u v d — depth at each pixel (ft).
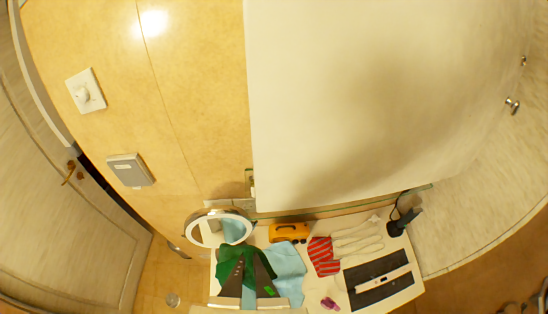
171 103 0.948
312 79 0.337
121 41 0.650
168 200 1.675
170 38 0.696
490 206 0.655
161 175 1.392
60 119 1.004
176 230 2.251
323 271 1.686
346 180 0.601
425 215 1.566
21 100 1.018
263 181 0.567
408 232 1.842
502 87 0.258
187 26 0.668
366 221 2.028
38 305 0.751
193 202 1.709
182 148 1.198
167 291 3.552
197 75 0.850
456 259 0.940
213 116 1.037
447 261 1.060
